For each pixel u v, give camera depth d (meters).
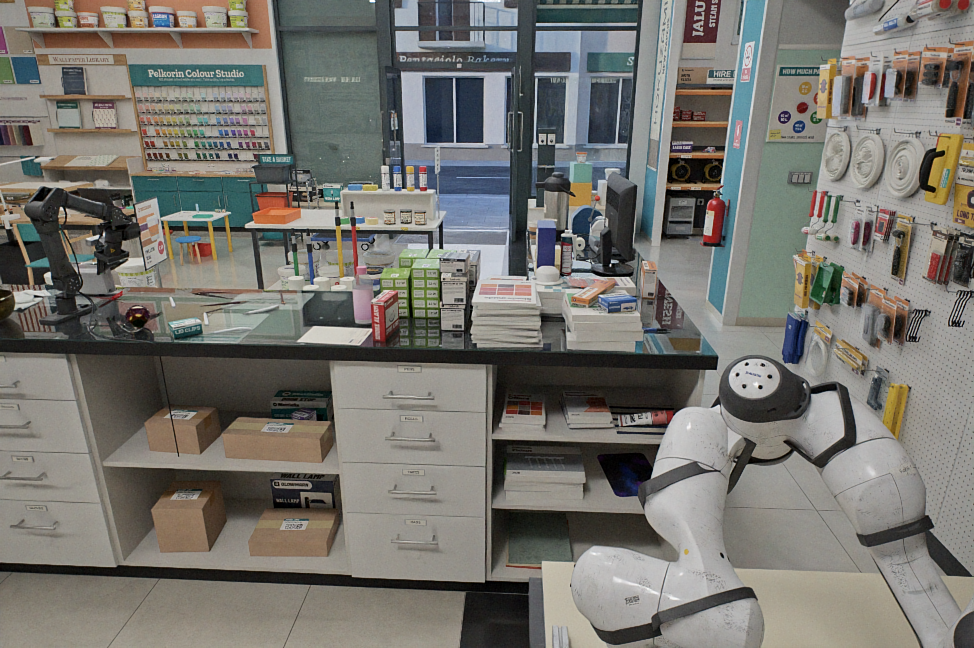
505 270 6.932
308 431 2.268
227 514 2.668
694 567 0.837
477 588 2.396
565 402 2.257
